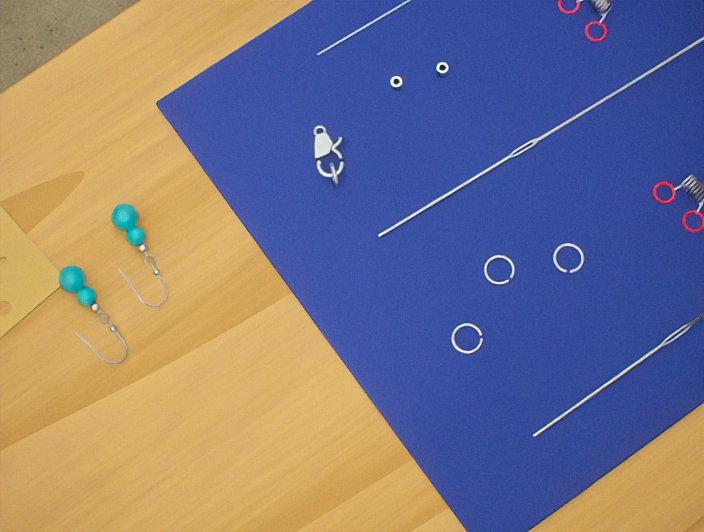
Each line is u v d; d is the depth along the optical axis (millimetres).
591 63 744
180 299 718
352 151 734
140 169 736
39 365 711
